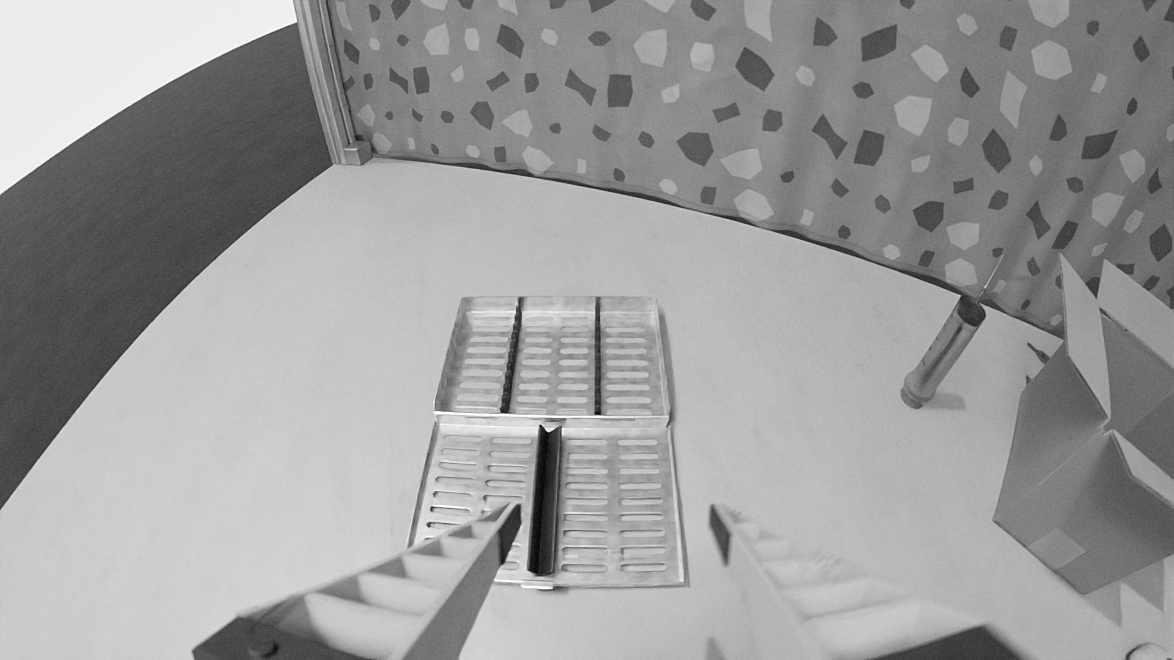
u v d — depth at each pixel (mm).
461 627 79
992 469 346
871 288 532
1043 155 348
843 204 547
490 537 107
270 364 459
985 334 475
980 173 422
